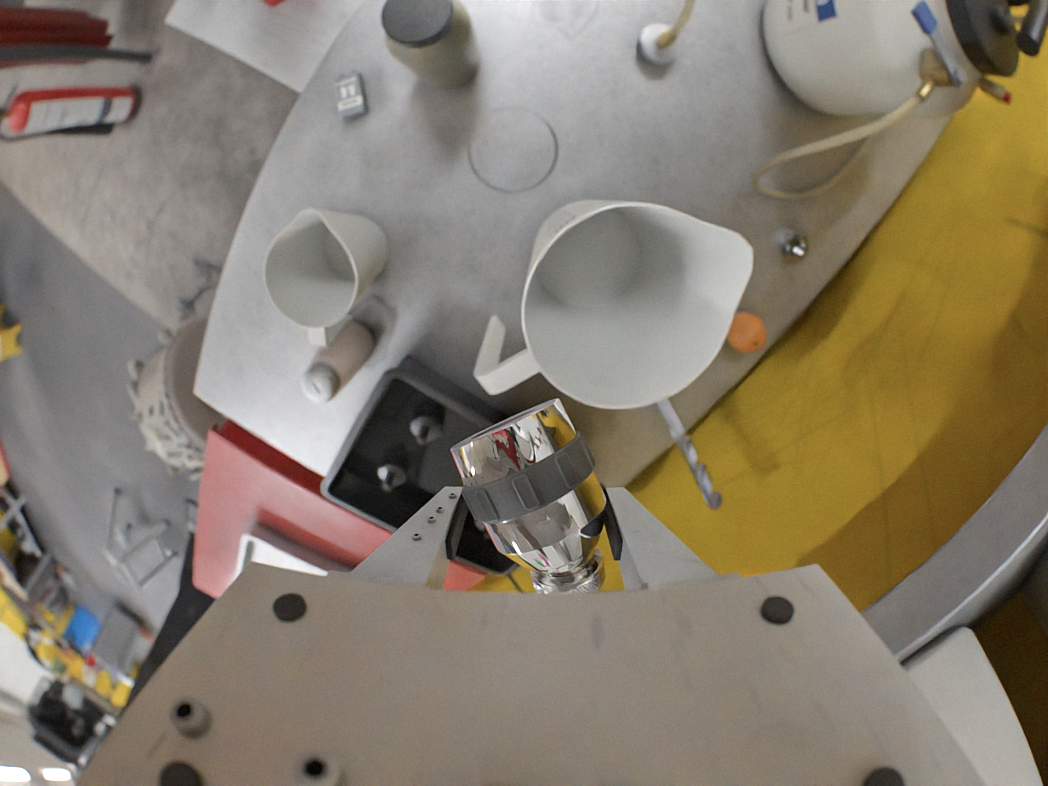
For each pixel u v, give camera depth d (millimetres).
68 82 637
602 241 402
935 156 326
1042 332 165
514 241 404
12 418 1536
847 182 359
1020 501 58
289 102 961
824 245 403
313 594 59
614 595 63
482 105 331
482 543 621
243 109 944
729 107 328
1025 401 172
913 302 321
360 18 271
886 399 315
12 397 1435
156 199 1044
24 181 789
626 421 526
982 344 228
